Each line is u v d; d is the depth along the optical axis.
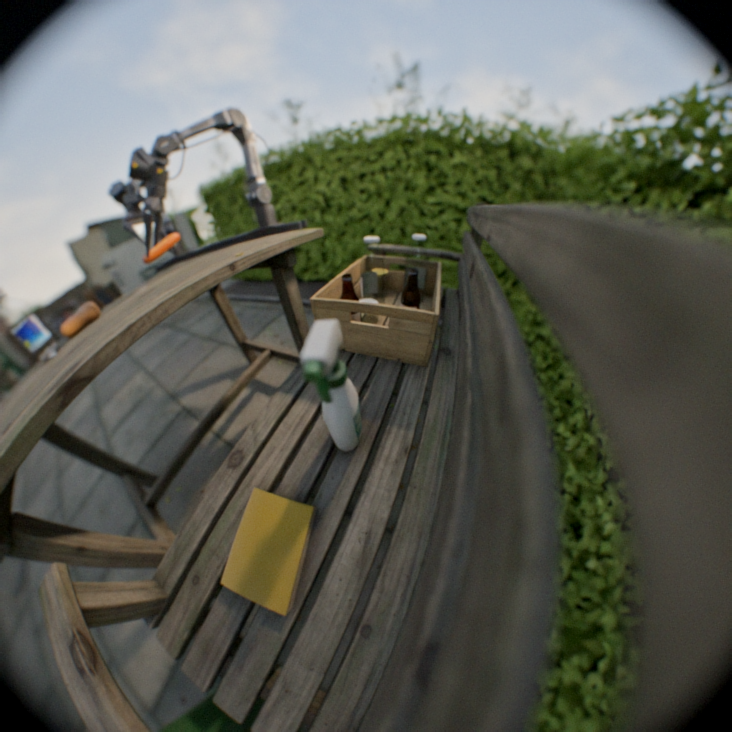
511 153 0.716
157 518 0.400
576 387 0.514
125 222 0.284
